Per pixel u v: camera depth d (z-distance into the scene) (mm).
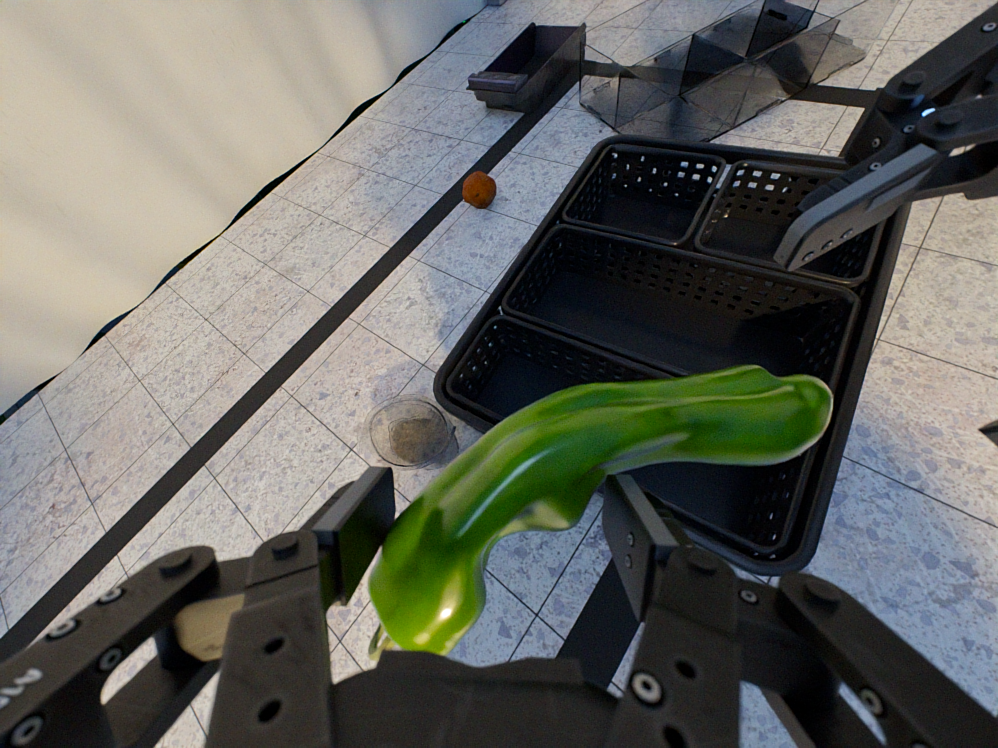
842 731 59
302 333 432
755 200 339
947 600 212
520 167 482
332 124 634
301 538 76
